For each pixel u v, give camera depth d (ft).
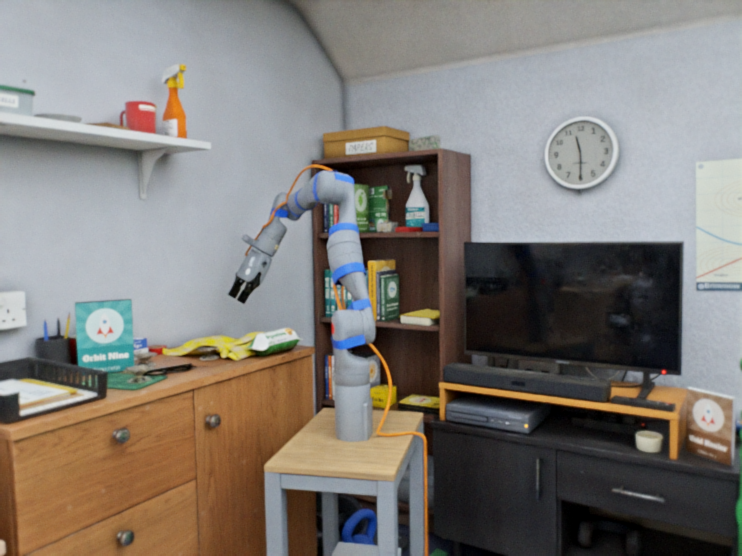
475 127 7.916
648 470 5.798
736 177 6.412
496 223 7.851
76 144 5.505
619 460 5.934
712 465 5.566
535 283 6.930
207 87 6.776
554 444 6.240
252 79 7.365
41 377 4.937
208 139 6.806
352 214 5.587
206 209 6.805
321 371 8.499
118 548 4.460
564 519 6.463
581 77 7.178
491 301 7.225
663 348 6.266
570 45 7.213
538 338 6.954
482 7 7.176
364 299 5.210
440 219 7.333
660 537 6.844
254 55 7.384
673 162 6.723
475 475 6.760
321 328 8.477
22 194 5.114
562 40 7.212
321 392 8.511
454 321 7.650
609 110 7.038
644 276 6.316
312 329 8.462
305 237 8.286
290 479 4.615
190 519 5.021
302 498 6.254
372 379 8.427
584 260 6.626
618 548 6.625
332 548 6.079
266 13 7.543
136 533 4.586
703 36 6.492
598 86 7.084
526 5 6.976
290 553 6.112
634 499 5.883
